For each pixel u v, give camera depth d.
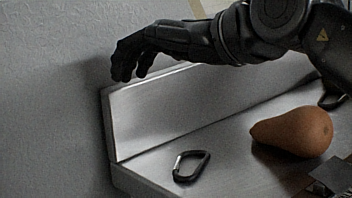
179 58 0.681
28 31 0.643
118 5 0.715
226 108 0.849
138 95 0.735
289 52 0.918
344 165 0.646
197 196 0.645
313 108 0.691
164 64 0.786
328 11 0.459
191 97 0.797
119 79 0.674
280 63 0.909
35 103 0.670
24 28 0.639
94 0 0.691
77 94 0.706
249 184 0.661
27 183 0.686
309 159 0.706
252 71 0.869
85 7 0.685
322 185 0.612
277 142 0.718
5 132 0.652
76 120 0.713
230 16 0.535
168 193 0.660
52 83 0.679
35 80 0.663
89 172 0.744
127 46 0.625
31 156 0.682
